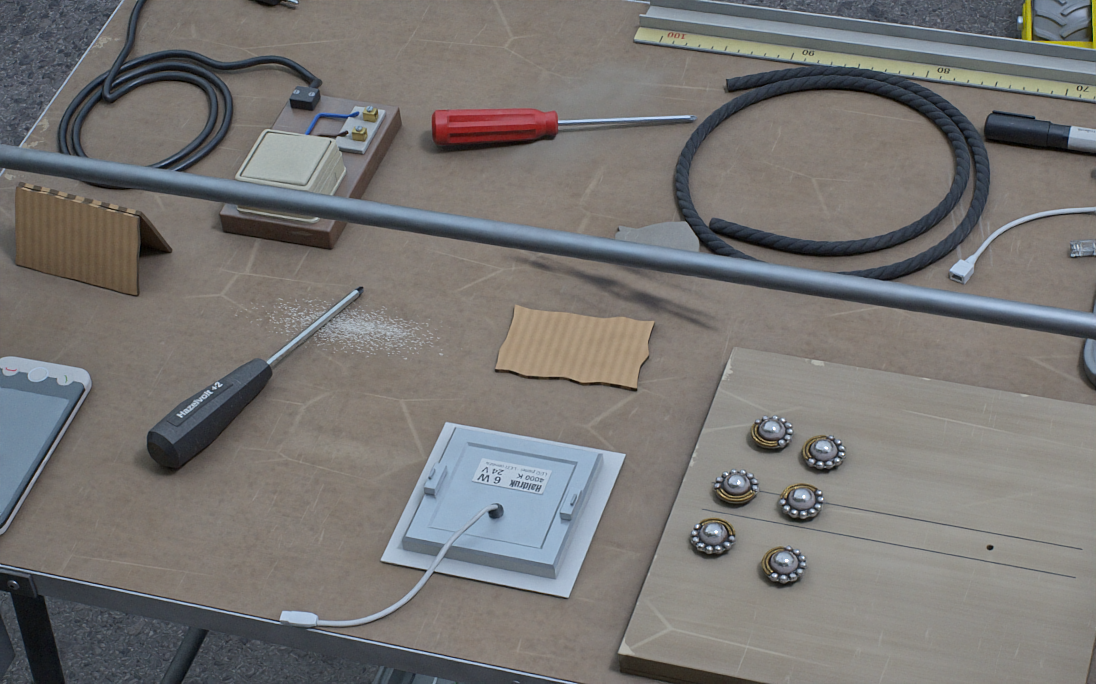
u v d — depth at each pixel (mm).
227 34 1951
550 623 1507
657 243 1731
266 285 1742
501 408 1639
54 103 1907
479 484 1576
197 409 1619
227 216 1772
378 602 1530
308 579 1548
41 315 1739
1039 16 2911
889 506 1527
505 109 1824
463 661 1493
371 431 1634
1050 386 1612
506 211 1776
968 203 1742
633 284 1712
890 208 1745
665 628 1474
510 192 1790
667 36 1898
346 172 1793
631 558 1538
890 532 1512
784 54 1871
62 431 1649
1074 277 1681
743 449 1571
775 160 1791
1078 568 1481
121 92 1902
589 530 1554
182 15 1974
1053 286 1677
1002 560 1490
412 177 1811
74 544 1585
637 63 1883
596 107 1850
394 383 1663
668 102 1847
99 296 1748
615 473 1586
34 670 1831
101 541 1585
